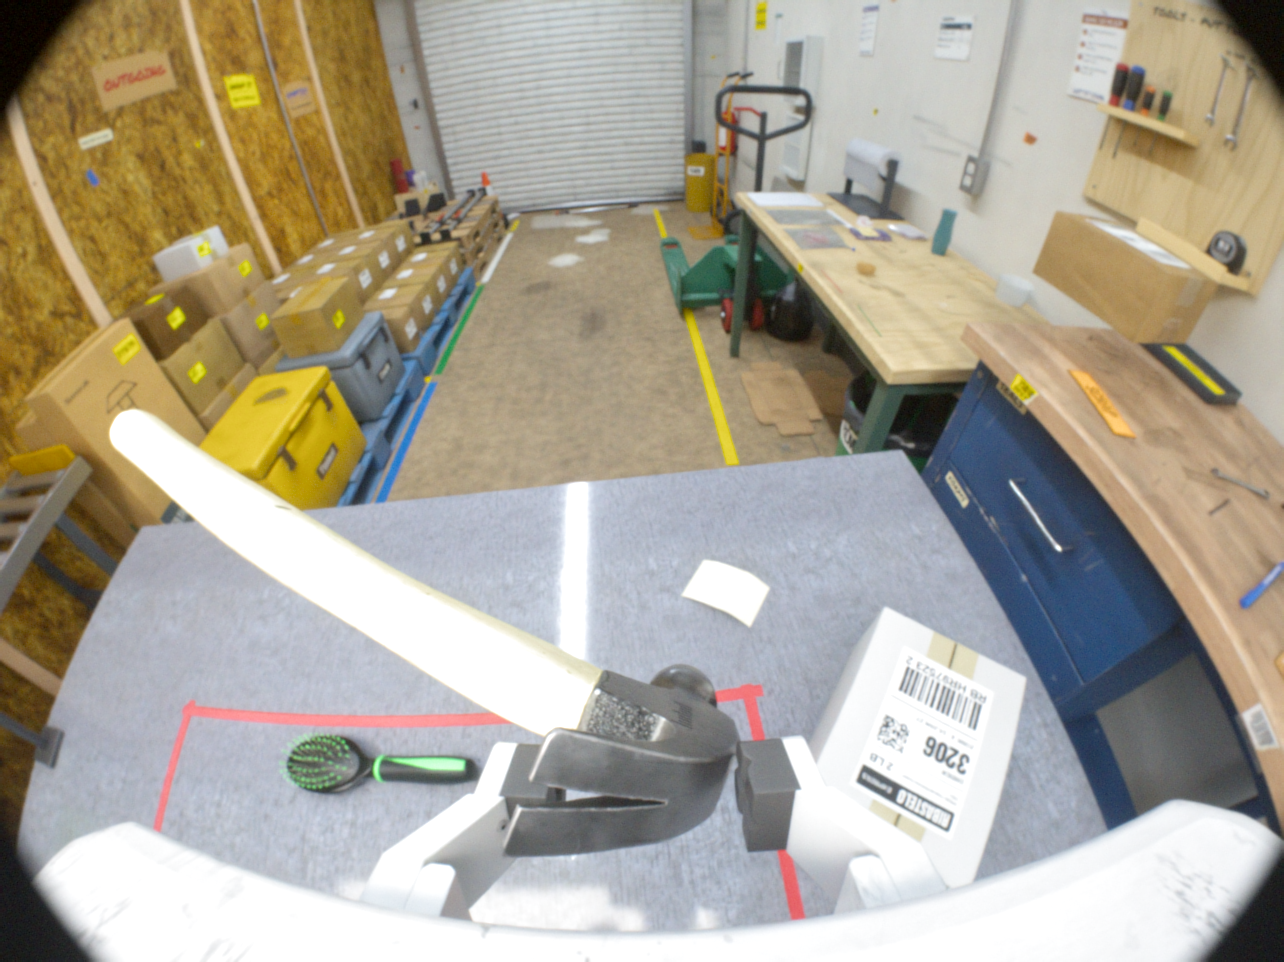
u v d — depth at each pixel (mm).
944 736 327
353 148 3064
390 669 490
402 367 2097
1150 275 391
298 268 2281
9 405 852
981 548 726
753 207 1629
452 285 2815
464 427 2026
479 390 2227
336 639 516
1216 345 566
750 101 3186
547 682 107
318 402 1453
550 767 65
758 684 469
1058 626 549
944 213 1196
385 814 380
